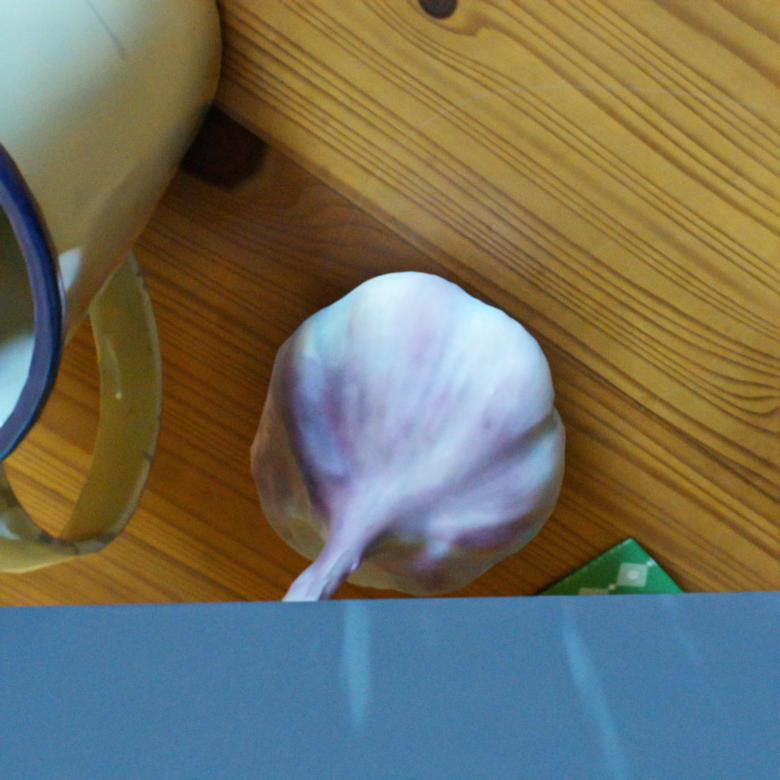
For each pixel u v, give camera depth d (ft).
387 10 0.649
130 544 0.836
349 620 0.286
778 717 0.251
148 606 0.288
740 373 0.765
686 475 0.805
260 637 0.275
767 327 0.748
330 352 0.653
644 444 0.793
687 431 0.787
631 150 0.689
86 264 0.471
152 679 0.254
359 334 0.648
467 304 0.679
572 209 0.708
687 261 0.725
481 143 0.687
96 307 0.657
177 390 0.772
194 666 0.260
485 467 0.645
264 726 0.237
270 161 0.693
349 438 0.639
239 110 0.678
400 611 0.292
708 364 0.761
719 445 0.793
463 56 0.662
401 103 0.675
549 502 0.689
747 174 0.697
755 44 0.658
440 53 0.661
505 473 0.656
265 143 0.687
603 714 0.249
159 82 0.547
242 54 0.661
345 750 0.230
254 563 0.844
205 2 0.624
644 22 0.652
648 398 0.774
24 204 0.410
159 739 0.231
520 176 0.697
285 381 0.655
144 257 0.724
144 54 0.534
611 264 0.726
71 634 0.272
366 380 0.637
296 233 0.716
